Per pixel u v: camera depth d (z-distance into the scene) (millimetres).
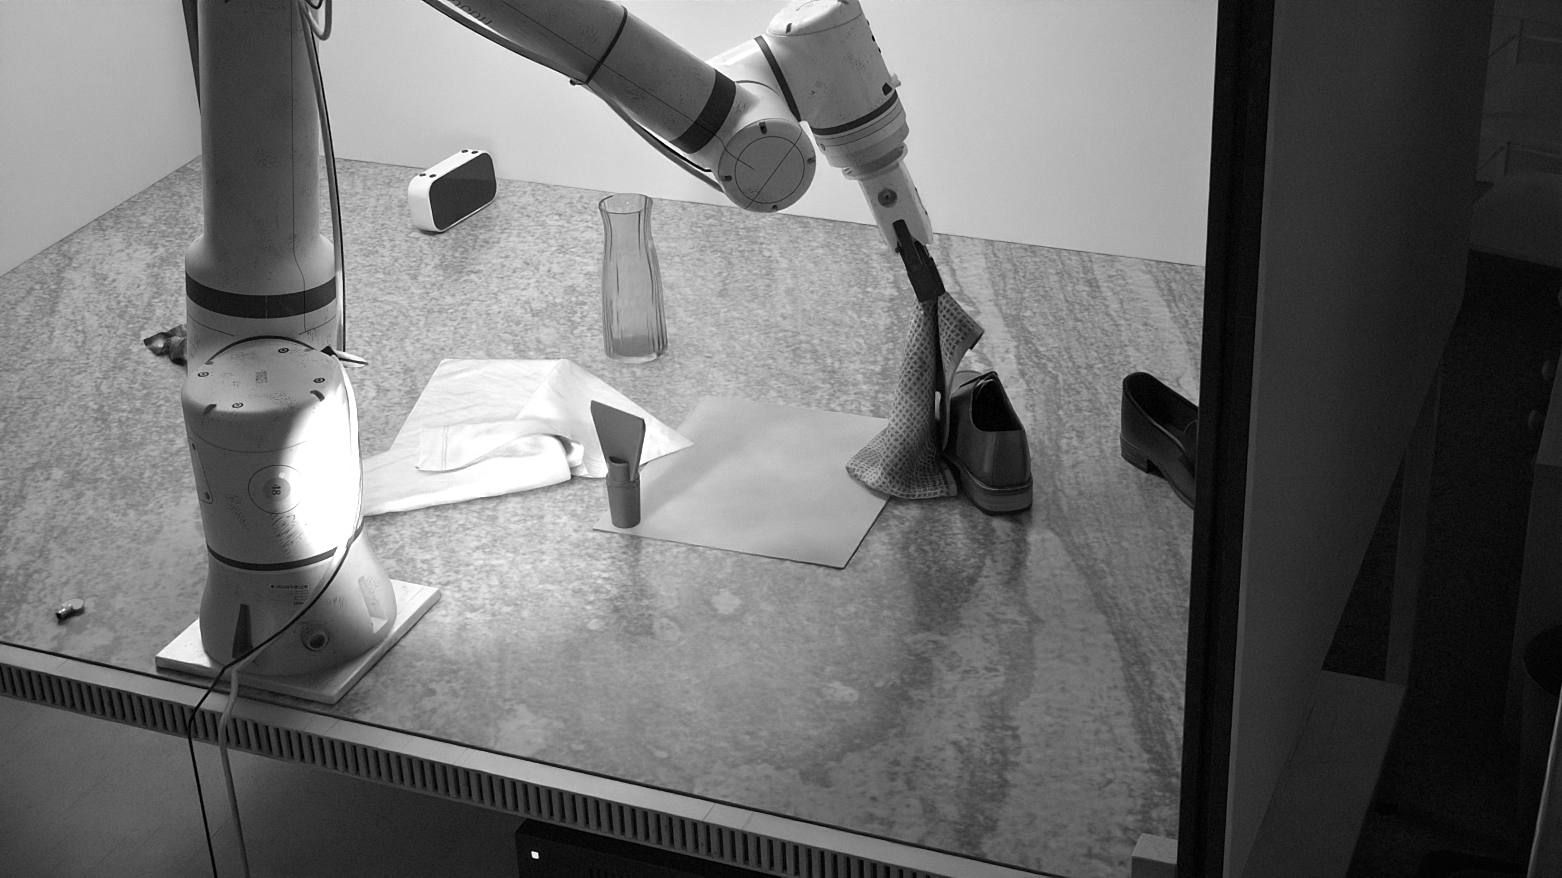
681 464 2775
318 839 3118
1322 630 2325
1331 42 1870
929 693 2346
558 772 2260
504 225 3430
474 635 2471
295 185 2419
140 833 3144
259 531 2342
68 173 3438
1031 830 2149
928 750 2263
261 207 2411
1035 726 2290
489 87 3524
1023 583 2520
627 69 2305
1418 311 2660
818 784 2222
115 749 3316
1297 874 2978
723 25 3327
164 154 3639
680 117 2340
